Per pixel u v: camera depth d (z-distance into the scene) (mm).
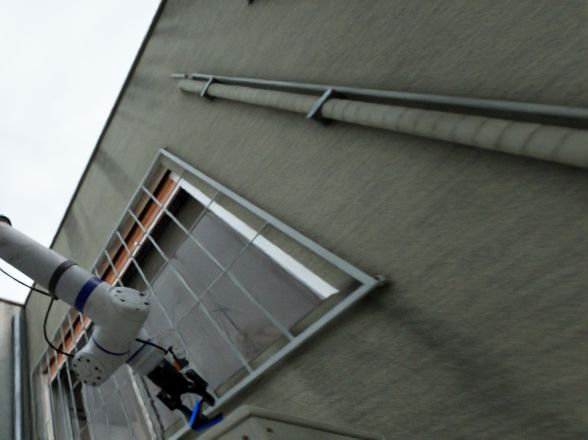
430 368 539
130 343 730
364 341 631
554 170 471
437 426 516
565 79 482
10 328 3148
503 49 551
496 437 461
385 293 619
